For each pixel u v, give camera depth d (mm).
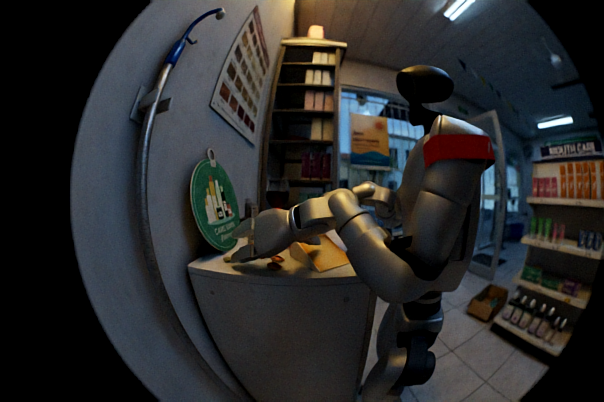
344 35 1410
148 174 160
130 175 113
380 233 218
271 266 314
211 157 400
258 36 486
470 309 930
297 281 294
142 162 119
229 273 269
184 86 206
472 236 208
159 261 175
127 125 84
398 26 1155
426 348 219
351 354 321
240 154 628
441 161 159
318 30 962
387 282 180
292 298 293
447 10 667
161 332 105
